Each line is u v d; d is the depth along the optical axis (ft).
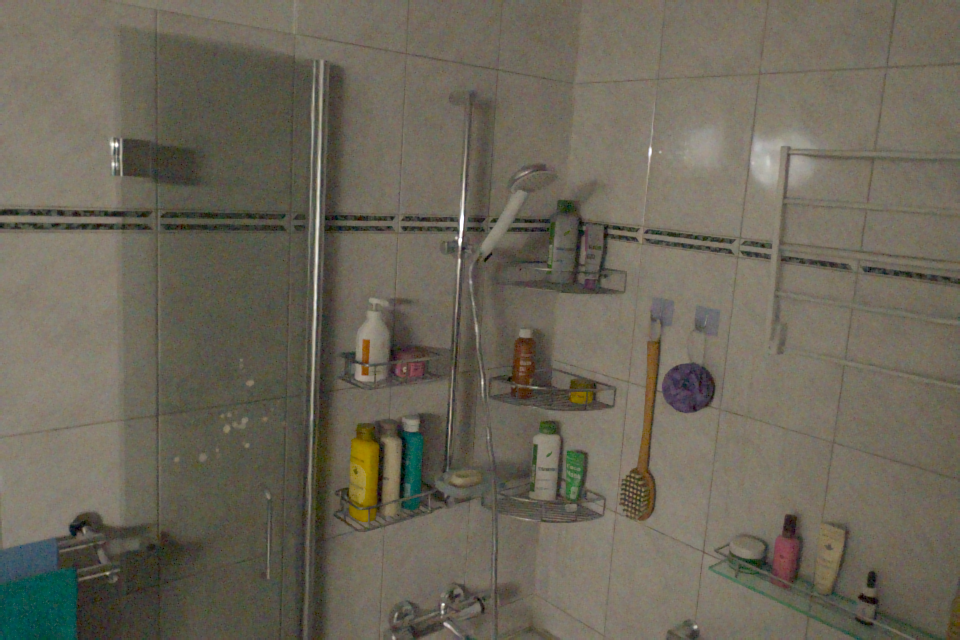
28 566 4.221
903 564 4.896
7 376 4.279
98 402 4.603
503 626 7.182
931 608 4.791
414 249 5.855
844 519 5.153
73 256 4.388
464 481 5.913
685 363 5.768
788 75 5.246
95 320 4.518
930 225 4.662
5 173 4.116
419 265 5.909
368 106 5.411
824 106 5.081
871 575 4.806
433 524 6.431
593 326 6.634
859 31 4.891
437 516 6.444
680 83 5.862
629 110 6.220
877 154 4.633
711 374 5.822
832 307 5.124
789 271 5.325
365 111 5.403
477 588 6.884
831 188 5.081
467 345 6.343
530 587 7.331
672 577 6.195
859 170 4.944
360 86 5.347
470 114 5.696
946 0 4.525
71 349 4.462
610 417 6.558
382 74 5.440
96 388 4.583
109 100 4.373
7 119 4.082
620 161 6.317
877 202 4.876
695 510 5.998
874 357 4.947
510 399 6.503
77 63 4.243
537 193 6.557
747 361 5.598
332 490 5.747
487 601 6.535
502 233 5.535
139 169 4.263
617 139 6.325
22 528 4.454
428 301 6.019
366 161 5.473
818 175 5.138
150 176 4.305
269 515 4.961
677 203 5.947
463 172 5.766
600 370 6.607
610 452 6.582
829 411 5.182
